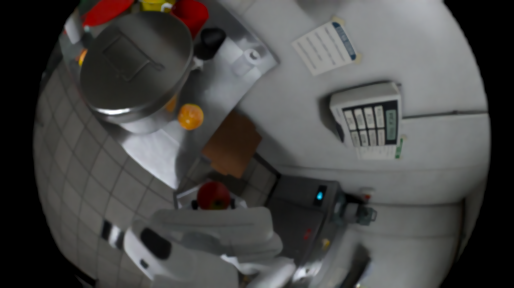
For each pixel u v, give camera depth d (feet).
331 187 3.679
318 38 1.046
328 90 1.563
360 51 0.909
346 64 1.121
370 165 2.254
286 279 0.969
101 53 0.168
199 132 1.205
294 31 1.110
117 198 1.977
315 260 2.894
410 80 0.705
